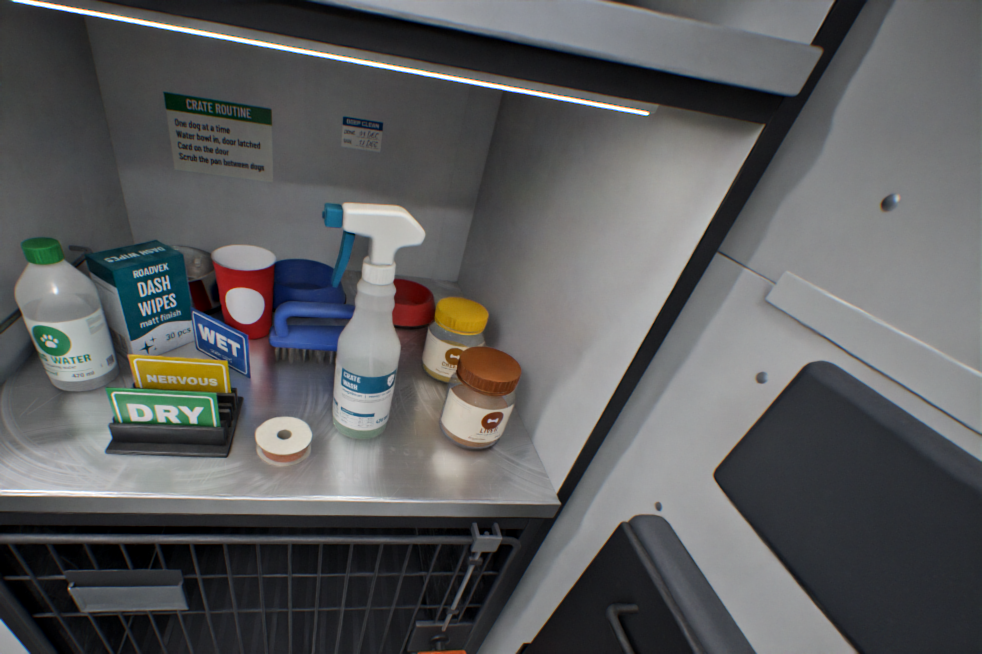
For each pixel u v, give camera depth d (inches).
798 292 12.68
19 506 16.90
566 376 20.35
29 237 22.30
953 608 8.76
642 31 9.62
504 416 21.01
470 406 20.43
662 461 17.54
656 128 15.47
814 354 12.30
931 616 9.07
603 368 17.68
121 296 21.17
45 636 23.43
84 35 26.09
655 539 15.59
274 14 9.24
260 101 29.26
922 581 9.23
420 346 29.10
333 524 20.23
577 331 19.66
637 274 16.03
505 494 20.11
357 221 15.76
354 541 20.40
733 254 14.92
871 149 10.87
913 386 10.10
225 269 23.76
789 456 11.98
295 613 39.81
